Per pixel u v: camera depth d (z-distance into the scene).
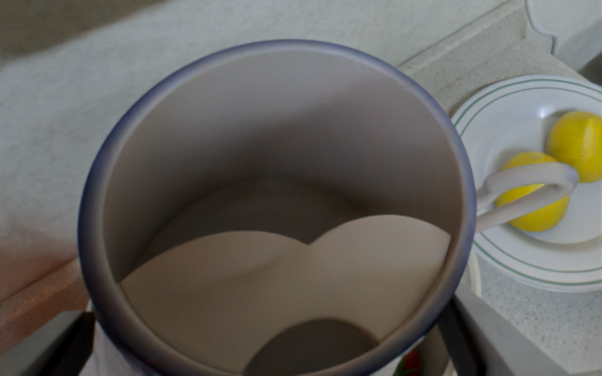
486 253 0.363
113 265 0.103
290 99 0.144
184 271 0.094
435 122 0.132
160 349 0.083
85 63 0.259
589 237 0.389
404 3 0.407
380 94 0.140
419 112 0.136
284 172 0.181
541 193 0.156
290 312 0.097
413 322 0.101
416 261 0.112
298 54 0.129
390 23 0.408
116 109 0.283
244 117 0.142
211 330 0.091
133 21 0.265
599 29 0.739
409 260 0.111
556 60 0.529
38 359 0.085
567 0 0.615
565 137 0.417
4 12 0.224
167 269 0.093
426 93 0.135
